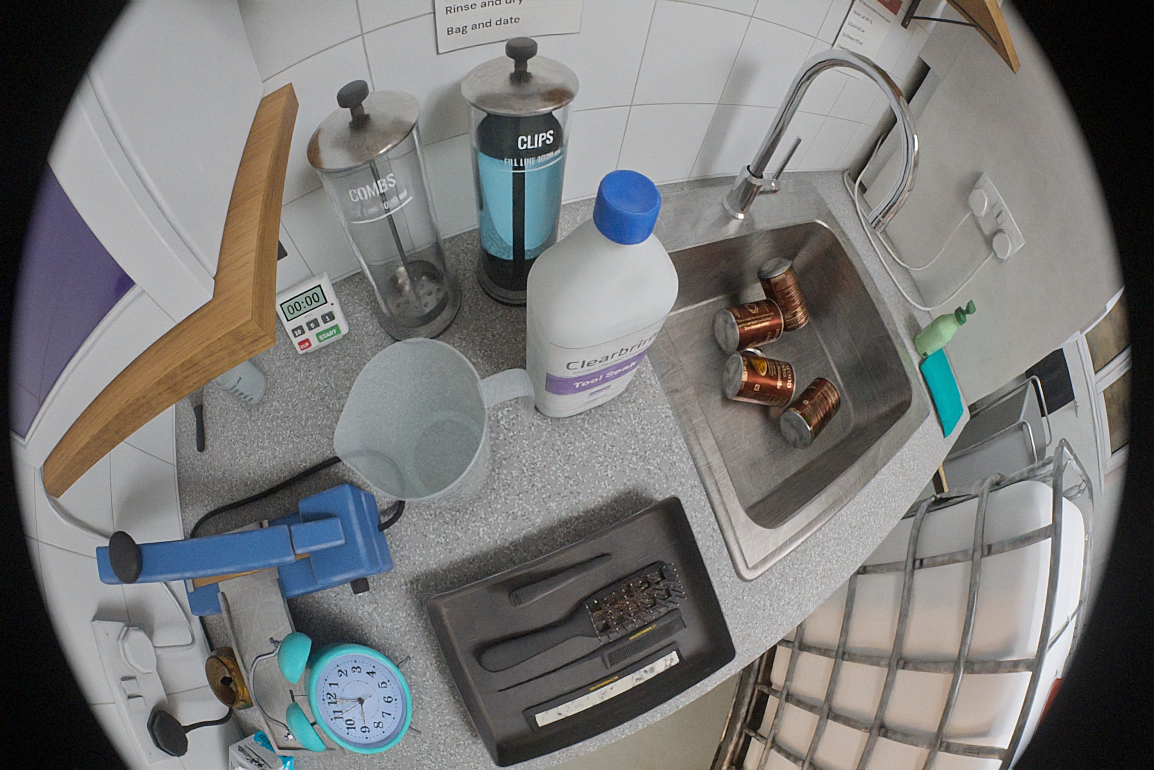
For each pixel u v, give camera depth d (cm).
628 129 47.1
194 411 38.3
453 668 32.7
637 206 21.7
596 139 47.0
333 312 42.4
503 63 26.4
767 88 45.2
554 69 26.9
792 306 66.0
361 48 24.0
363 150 22.8
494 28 28.1
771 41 36.7
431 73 30.1
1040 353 31.5
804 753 64.8
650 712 35.2
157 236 8.8
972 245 44.7
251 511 37.0
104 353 9.6
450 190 45.2
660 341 49.8
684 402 47.4
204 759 14.8
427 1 22.9
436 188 43.9
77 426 10.3
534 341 33.1
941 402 51.7
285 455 40.1
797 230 63.7
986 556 37.3
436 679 34.4
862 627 69.2
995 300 42.1
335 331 43.8
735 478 62.8
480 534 40.4
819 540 43.3
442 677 34.6
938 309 59.0
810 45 37.4
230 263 16.0
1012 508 34.7
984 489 43.9
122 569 12.2
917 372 54.5
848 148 64.4
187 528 33.8
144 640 14.7
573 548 40.4
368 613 35.8
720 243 58.2
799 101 38.3
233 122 15.3
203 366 15.2
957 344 55.5
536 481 42.9
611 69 37.4
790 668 87.4
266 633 28.3
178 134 9.2
